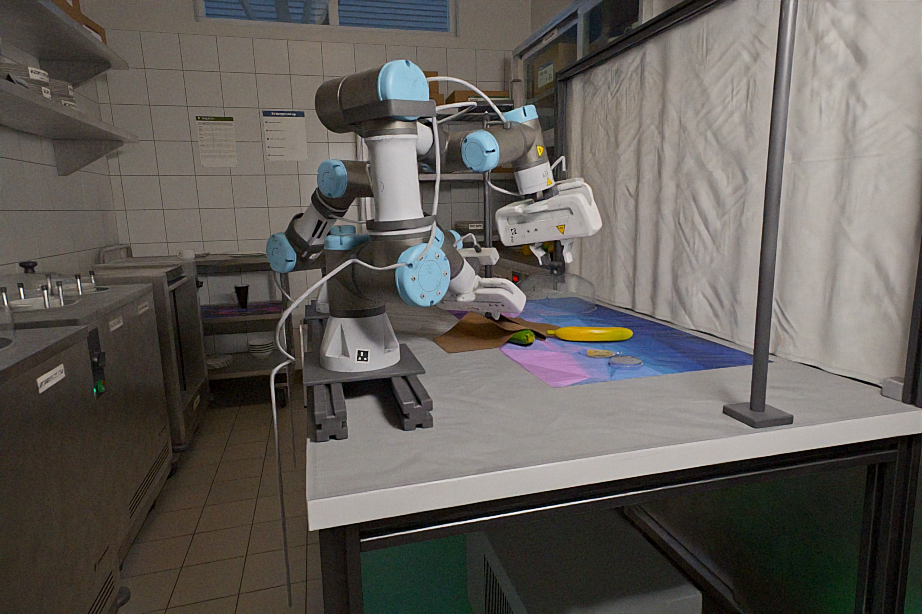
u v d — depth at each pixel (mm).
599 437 708
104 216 3192
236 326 3643
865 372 901
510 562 1069
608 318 1420
